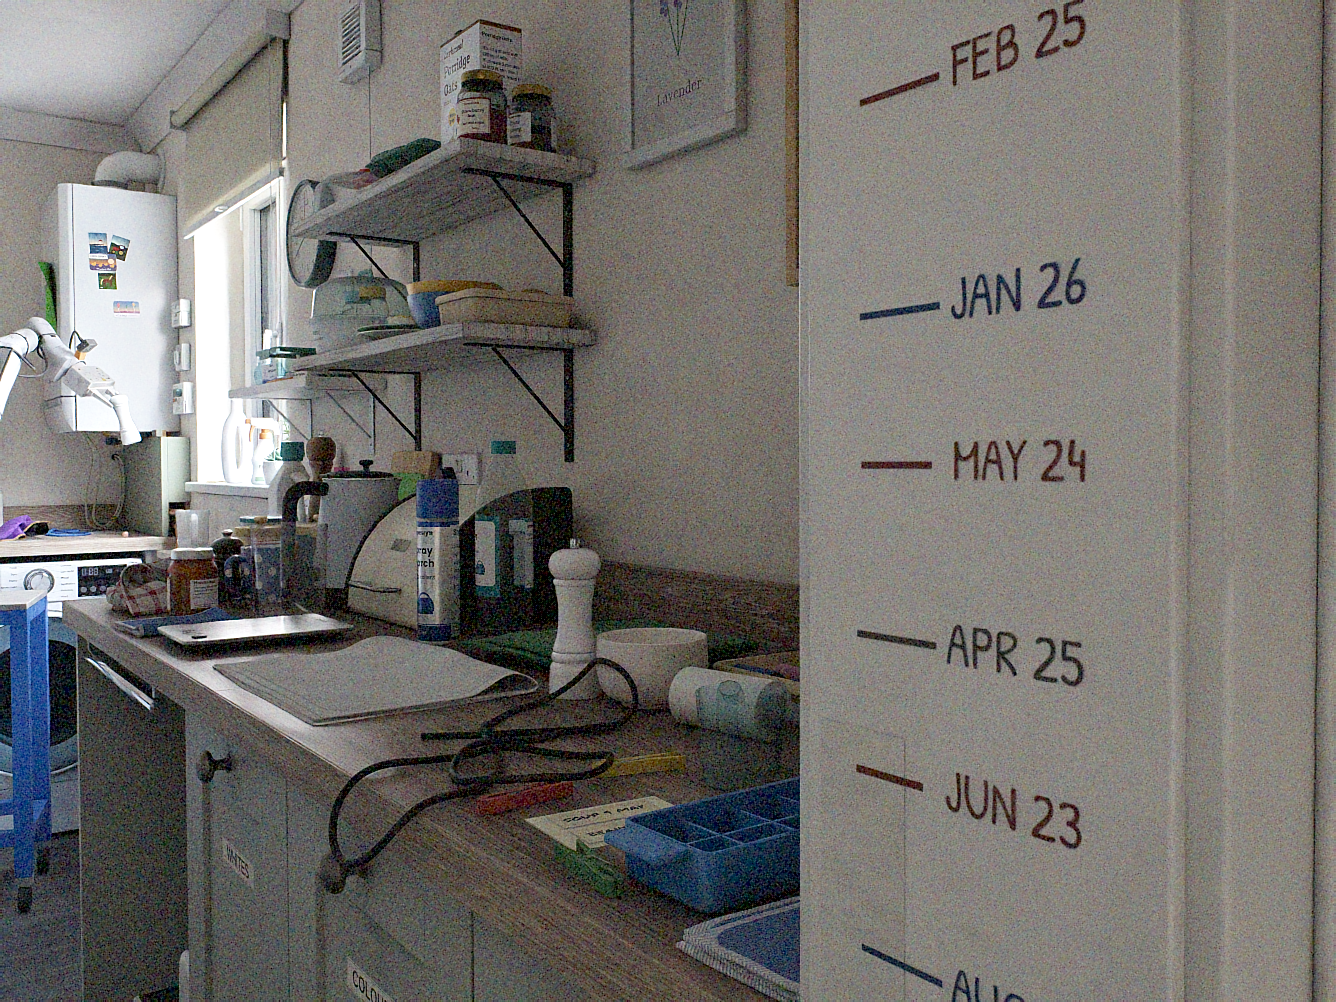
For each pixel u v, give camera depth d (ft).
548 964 2.238
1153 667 0.874
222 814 4.239
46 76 11.739
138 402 12.410
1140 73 0.873
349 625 5.133
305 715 3.528
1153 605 0.873
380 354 6.193
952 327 1.025
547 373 6.135
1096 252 0.907
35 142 13.160
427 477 7.163
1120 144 0.888
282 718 3.547
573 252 5.898
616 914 2.006
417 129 7.430
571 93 5.885
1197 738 0.864
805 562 1.210
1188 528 0.867
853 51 1.117
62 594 11.608
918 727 1.066
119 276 12.278
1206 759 0.858
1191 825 0.869
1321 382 0.908
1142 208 0.874
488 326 5.386
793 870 2.101
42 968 8.647
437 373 7.252
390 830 2.555
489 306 5.418
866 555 1.115
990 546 0.995
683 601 5.086
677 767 2.944
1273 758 0.883
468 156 5.360
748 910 1.955
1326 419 0.904
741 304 4.816
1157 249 0.865
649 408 5.374
